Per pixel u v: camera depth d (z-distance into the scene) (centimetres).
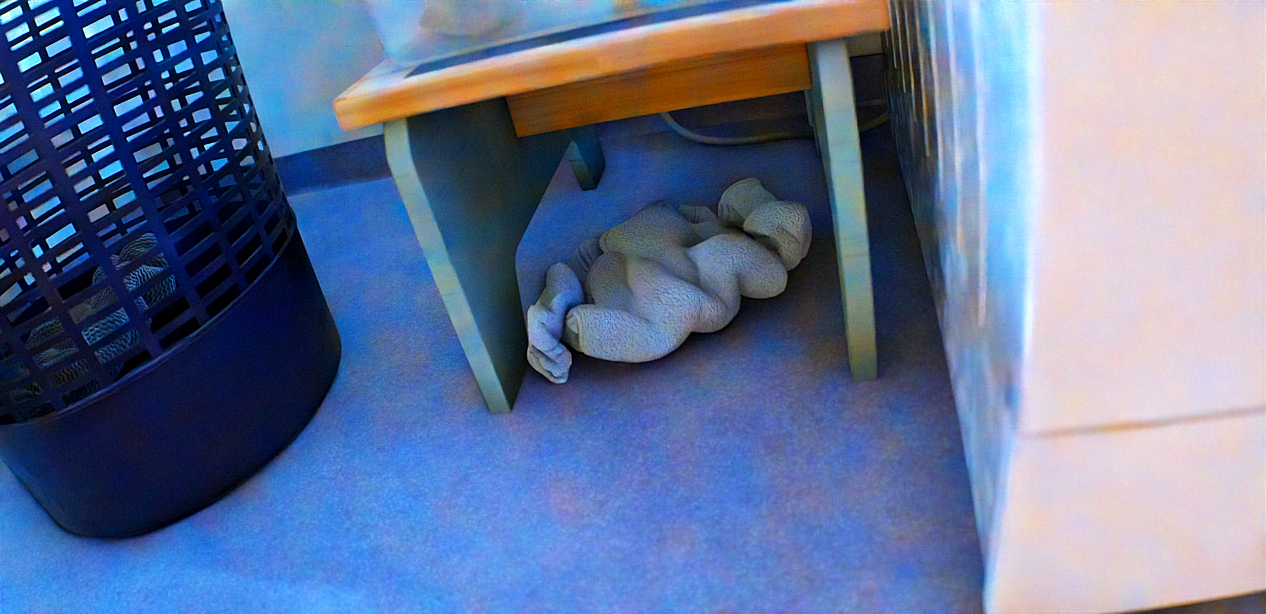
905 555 36.3
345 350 65.7
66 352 53.5
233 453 51.6
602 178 82.9
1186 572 26.6
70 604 45.6
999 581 28.6
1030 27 17.2
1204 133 17.2
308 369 57.4
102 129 39.5
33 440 44.1
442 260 47.0
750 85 54.9
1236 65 16.0
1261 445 22.5
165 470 48.5
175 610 43.6
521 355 56.2
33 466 45.8
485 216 52.7
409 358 62.1
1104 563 27.1
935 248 45.8
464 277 48.5
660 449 47.0
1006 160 22.8
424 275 73.9
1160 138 17.7
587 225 74.4
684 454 46.1
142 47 40.9
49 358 53.8
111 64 39.1
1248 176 17.5
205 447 49.8
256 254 51.8
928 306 52.0
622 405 51.2
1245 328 20.0
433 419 54.7
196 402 48.5
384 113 42.0
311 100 96.5
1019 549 27.4
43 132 36.7
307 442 55.7
